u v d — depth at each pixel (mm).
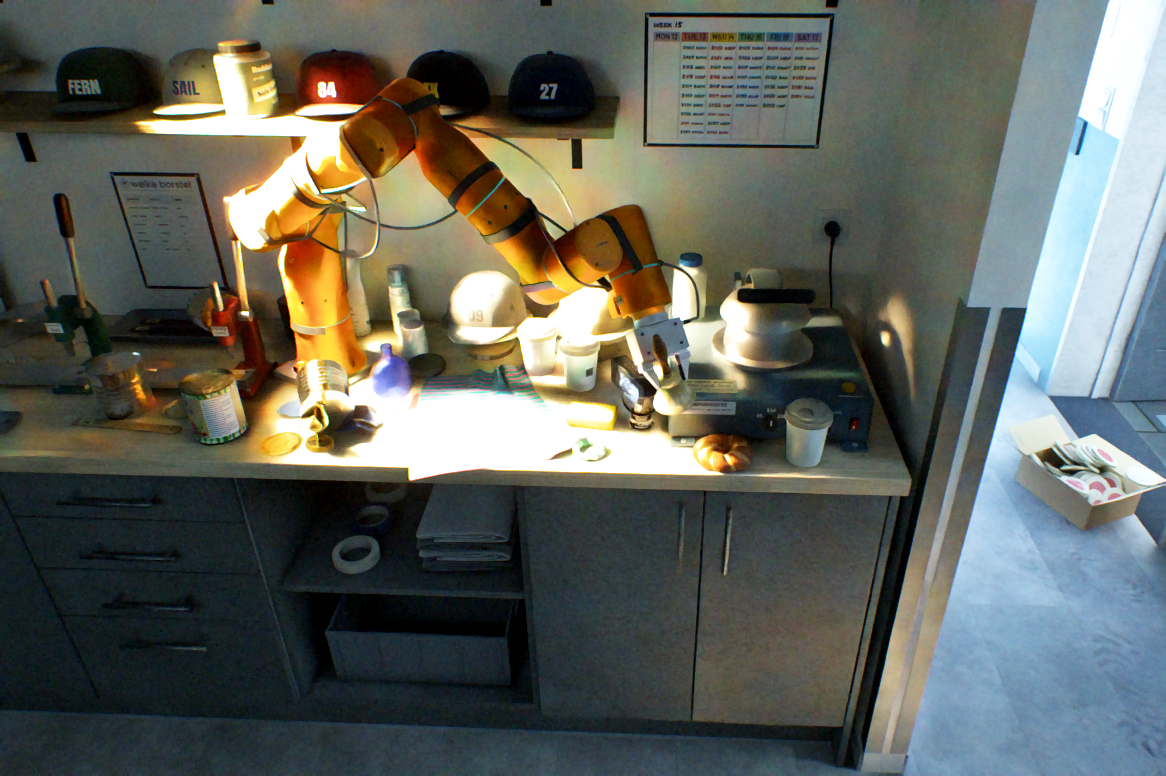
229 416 1668
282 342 2051
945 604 1779
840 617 1826
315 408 1615
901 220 1828
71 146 1971
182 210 2034
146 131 1662
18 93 1883
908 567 1731
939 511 1654
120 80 1739
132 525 1781
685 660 1916
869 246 2010
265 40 1831
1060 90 1247
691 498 1678
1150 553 2750
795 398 1638
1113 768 2085
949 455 1586
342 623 2114
